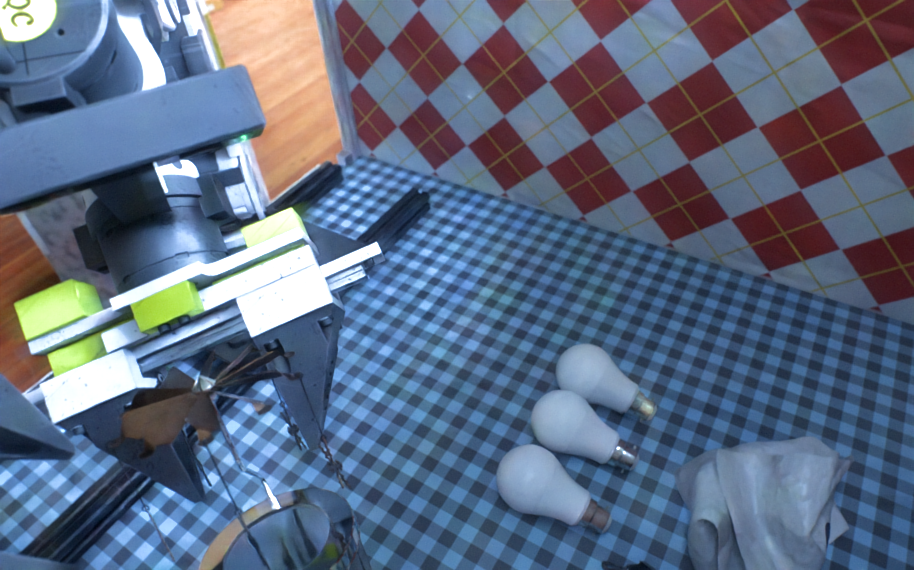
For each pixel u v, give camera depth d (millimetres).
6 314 1864
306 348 298
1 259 2062
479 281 780
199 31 564
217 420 240
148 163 236
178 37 547
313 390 302
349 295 775
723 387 643
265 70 3021
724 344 684
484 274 789
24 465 621
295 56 3121
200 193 313
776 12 568
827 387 635
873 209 633
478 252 820
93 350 297
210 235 309
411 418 638
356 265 313
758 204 698
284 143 2502
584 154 782
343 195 932
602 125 742
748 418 614
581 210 841
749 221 717
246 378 256
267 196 2058
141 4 284
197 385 257
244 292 294
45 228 1597
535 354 690
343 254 777
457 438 618
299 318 295
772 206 691
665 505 554
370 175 967
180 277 284
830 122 603
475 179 911
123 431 243
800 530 474
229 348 673
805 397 628
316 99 2764
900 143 581
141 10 284
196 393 256
